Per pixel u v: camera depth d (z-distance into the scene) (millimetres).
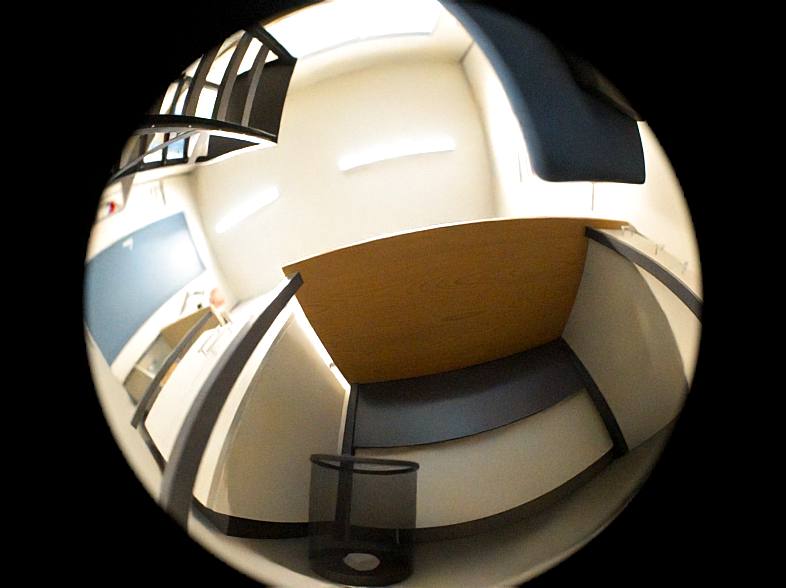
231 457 194
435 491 410
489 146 1405
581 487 173
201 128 152
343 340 667
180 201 1196
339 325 628
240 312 2148
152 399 606
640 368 196
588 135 80
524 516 209
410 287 551
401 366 752
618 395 277
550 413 497
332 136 1425
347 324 625
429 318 615
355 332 645
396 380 797
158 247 970
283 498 248
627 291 277
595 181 123
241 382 342
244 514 119
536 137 114
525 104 91
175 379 367
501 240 467
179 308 1332
